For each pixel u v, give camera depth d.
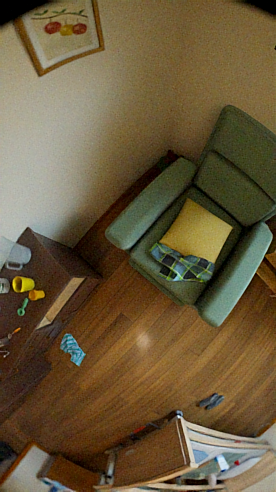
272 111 0.427
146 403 1.238
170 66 0.463
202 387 1.259
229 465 0.586
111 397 1.248
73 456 1.011
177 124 1.025
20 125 0.308
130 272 1.414
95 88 0.397
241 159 0.584
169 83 0.609
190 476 0.578
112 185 1.186
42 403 1.197
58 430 1.124
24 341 0.629
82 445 1.088
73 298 0.943
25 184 0.538
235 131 0.484
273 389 1.201
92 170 0.869
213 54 0.290
